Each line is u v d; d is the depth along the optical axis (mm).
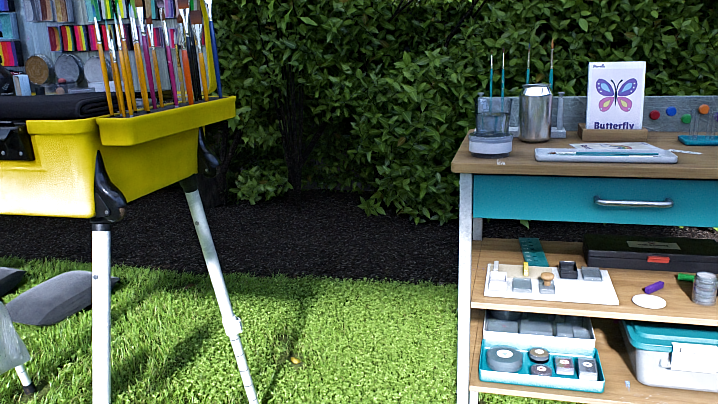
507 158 1086
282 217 3426
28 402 1688
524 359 1267
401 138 3015
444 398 1628
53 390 1730
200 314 2213
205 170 1228
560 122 1302
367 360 1835
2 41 1350
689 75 2768
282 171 3858
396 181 3090
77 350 1953
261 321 2092
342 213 3476
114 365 1890
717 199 986
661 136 1272
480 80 3065
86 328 2128
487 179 1066
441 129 2944
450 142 3055
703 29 2586
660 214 1013
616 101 1225
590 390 1143
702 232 2977
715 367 1092
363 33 3122
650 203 981
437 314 2128
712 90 2690
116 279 2410
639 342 1124
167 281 2511
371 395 1640
